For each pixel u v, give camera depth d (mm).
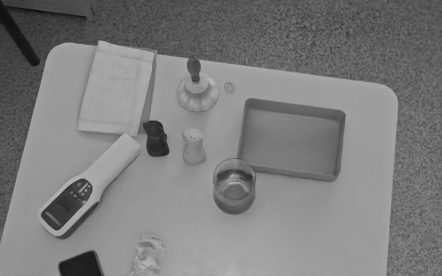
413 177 2002
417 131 2047
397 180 1999
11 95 2085
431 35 2149
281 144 1258
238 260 1192
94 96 1277
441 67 2114
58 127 1270
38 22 2164
